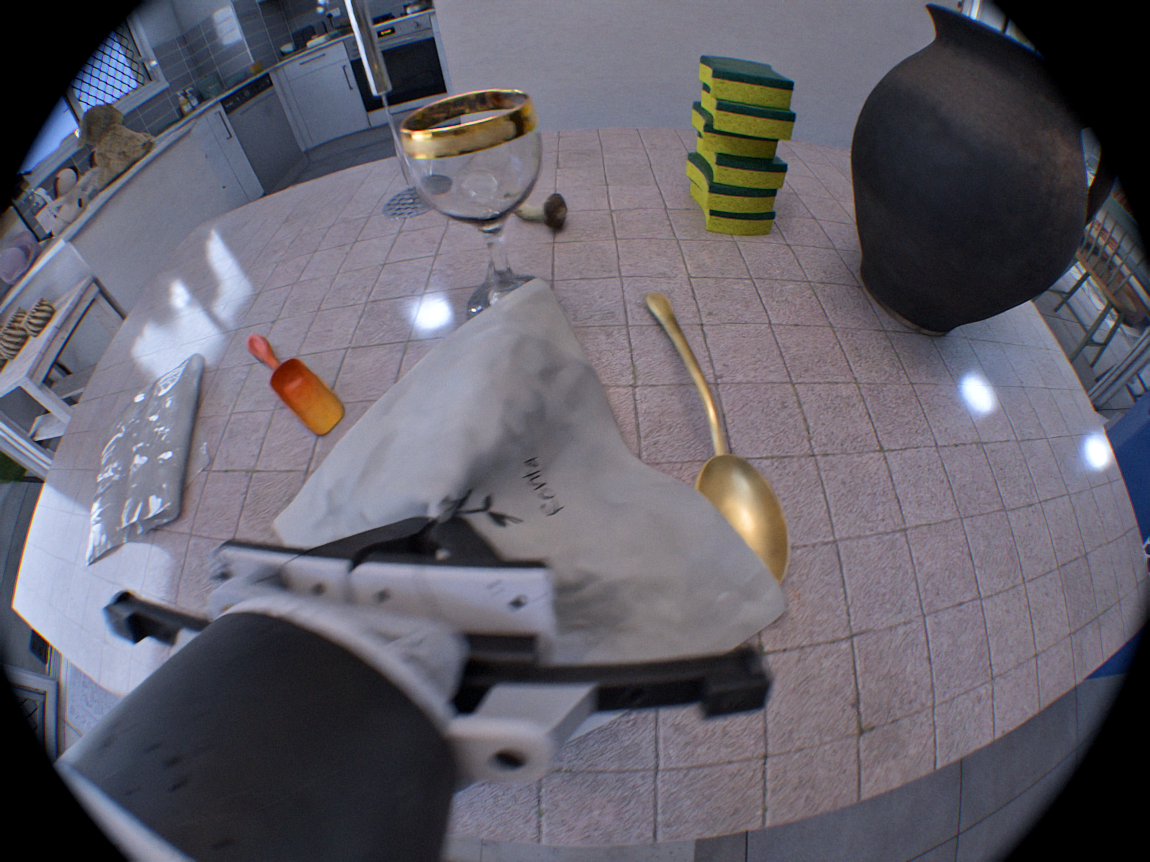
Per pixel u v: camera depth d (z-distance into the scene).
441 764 0.051
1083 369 1.054
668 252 0.364
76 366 0.820
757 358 0.296
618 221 0.395
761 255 0.358
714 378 0.289
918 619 0.190
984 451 0.238
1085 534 0.182
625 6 0.416
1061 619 0.158
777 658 0.195
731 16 0.410
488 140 0.190
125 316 0.708
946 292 0.231
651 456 0.263
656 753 0.177
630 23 0.441
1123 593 0.141
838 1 0.339
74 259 0.509
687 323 0.317
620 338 0.313
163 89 1.274
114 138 0.561
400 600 0.082
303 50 1.740
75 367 0.822
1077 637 0.145
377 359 0.325
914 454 0.245
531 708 0.068
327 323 0.357
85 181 0.510
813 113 0.534
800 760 0.163
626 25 0.444
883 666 0.181
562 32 0.457
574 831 0.158
